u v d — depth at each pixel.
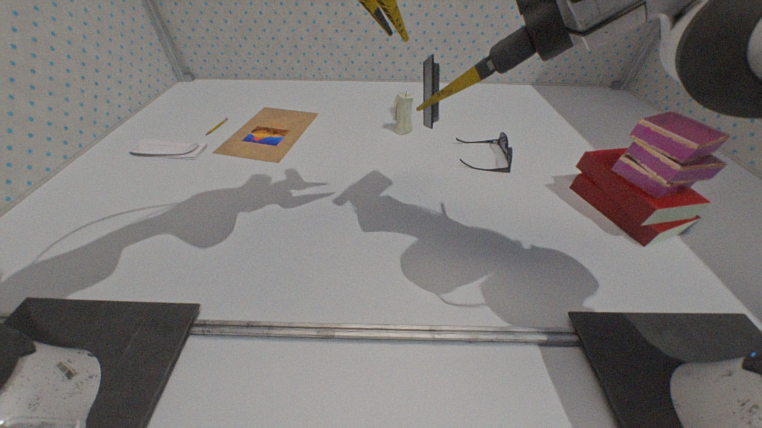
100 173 0.719
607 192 0.607
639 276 0.514
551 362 0.409
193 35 1.066
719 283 0.504
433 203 0.650
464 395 0.379
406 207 0.639
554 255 0.547
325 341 0.428
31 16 0.650
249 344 0.423
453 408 0.368
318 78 1.175
